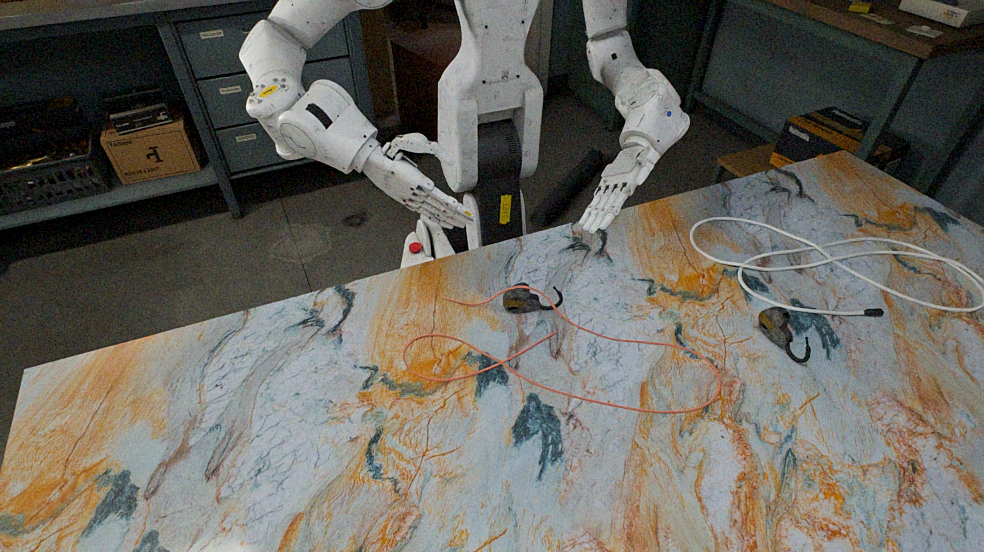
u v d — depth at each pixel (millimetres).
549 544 631
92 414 755
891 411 765
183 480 686
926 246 1034
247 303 2050
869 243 1040
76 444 722
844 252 1020
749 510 661
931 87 2102
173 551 623
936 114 2113
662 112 949
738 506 665
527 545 630
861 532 643
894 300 927
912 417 758
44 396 777
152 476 689
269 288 2110
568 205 2525
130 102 2206
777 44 2636
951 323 889
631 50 1182
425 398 777
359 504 664
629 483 686
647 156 869
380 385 794
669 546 630
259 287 2113
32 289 2099
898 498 673
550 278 963
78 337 1923
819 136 2139
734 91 2946
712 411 764
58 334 1932
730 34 2863
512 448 721
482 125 1222
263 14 1997
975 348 850
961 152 2075
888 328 880
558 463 705
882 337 866
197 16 1902
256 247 2291
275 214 2462
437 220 865
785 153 2294
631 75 1074
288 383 795
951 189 2141
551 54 3232
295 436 732
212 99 2102
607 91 2993
